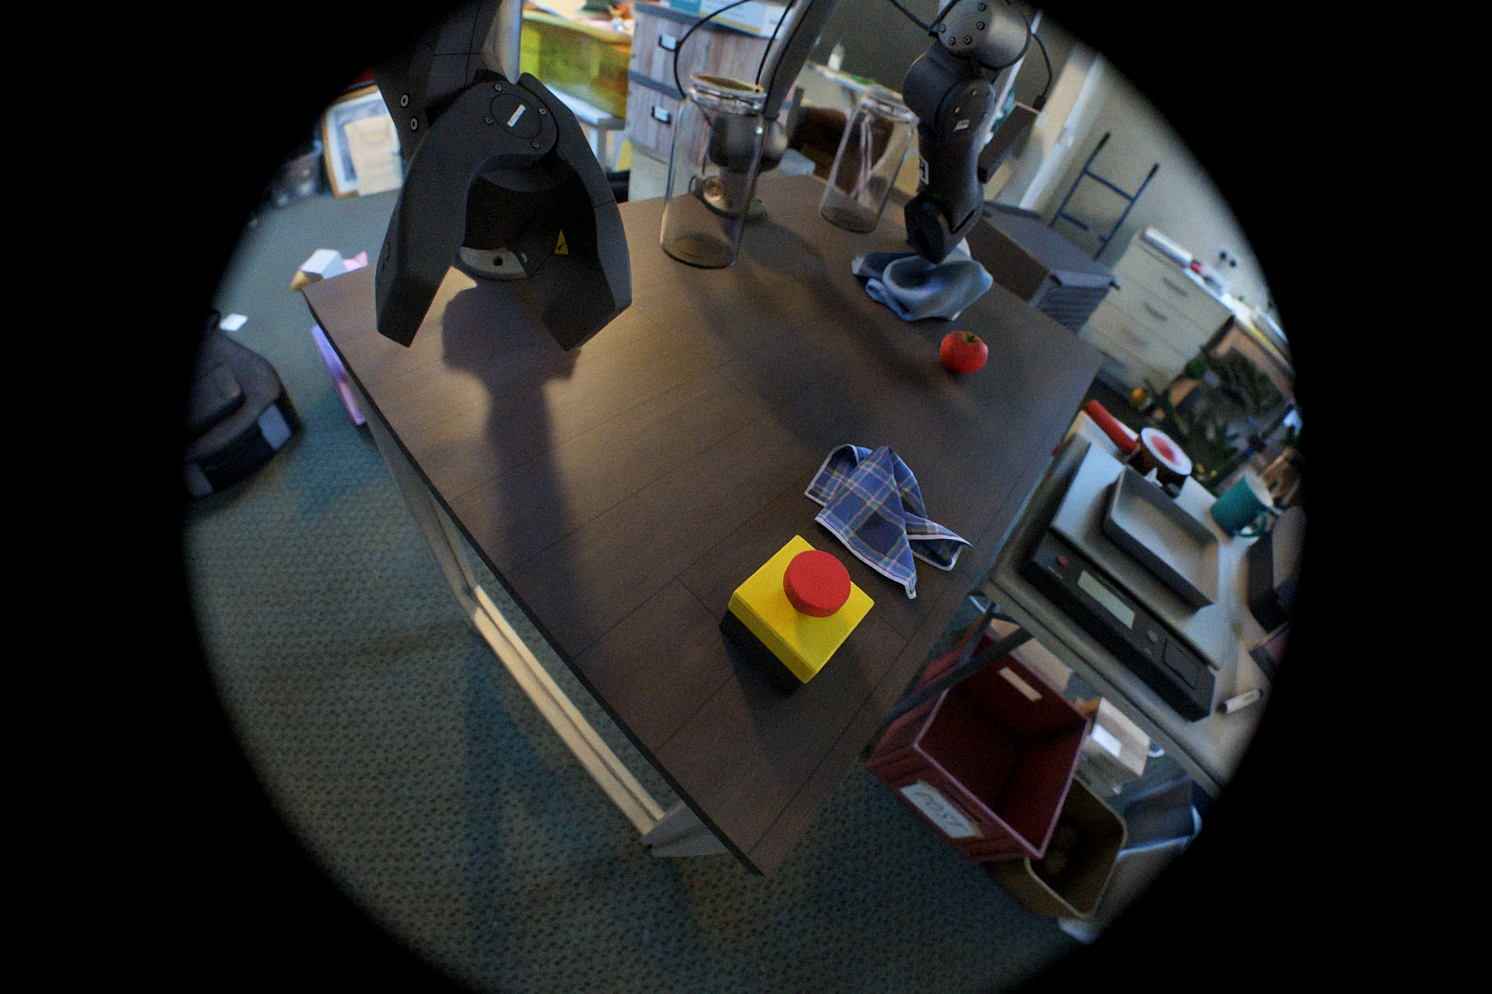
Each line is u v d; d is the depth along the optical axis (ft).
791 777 0.956
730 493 1.368
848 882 3.199
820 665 0.930
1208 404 7.895
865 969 2.862
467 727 3.280
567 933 2.683
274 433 4.075
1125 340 8.097
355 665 3.317
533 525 1.172
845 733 1.034
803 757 0.985
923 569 1.356
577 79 5.036
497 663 3.598
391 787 2.923
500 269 1.724
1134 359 8.135
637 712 0.970
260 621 3.280
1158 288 7.340
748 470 1.437
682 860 3.091
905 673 1.151
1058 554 1.992
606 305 0.819
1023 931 3.134
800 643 0.948
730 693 1.034
